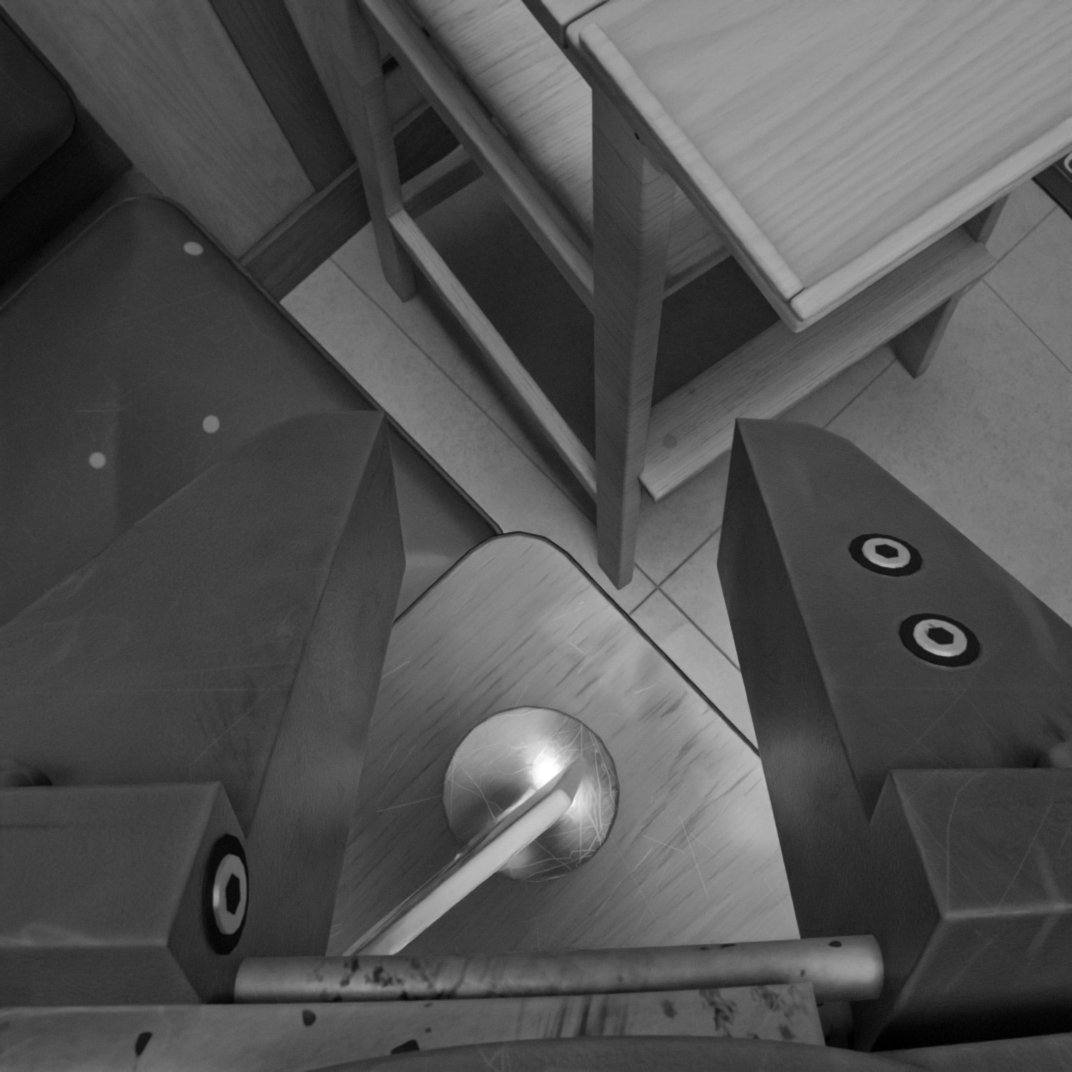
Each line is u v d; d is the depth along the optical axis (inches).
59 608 3.17
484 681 12.57
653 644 12.80
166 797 2.25
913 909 2.37
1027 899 2.25
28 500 23.13
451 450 41.75
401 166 40.12
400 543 4.99
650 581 42.38
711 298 43.00
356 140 29.91
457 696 12.53
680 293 42.88
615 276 19.62
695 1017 2.24
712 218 13.48
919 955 2.32
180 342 23.41
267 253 37.82
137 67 26.52
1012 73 13.87
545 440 42.14
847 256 13.53
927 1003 2.52
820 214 13.52
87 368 23.16
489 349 33.86
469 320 33.82
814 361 30.55
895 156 13.65
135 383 23.34
